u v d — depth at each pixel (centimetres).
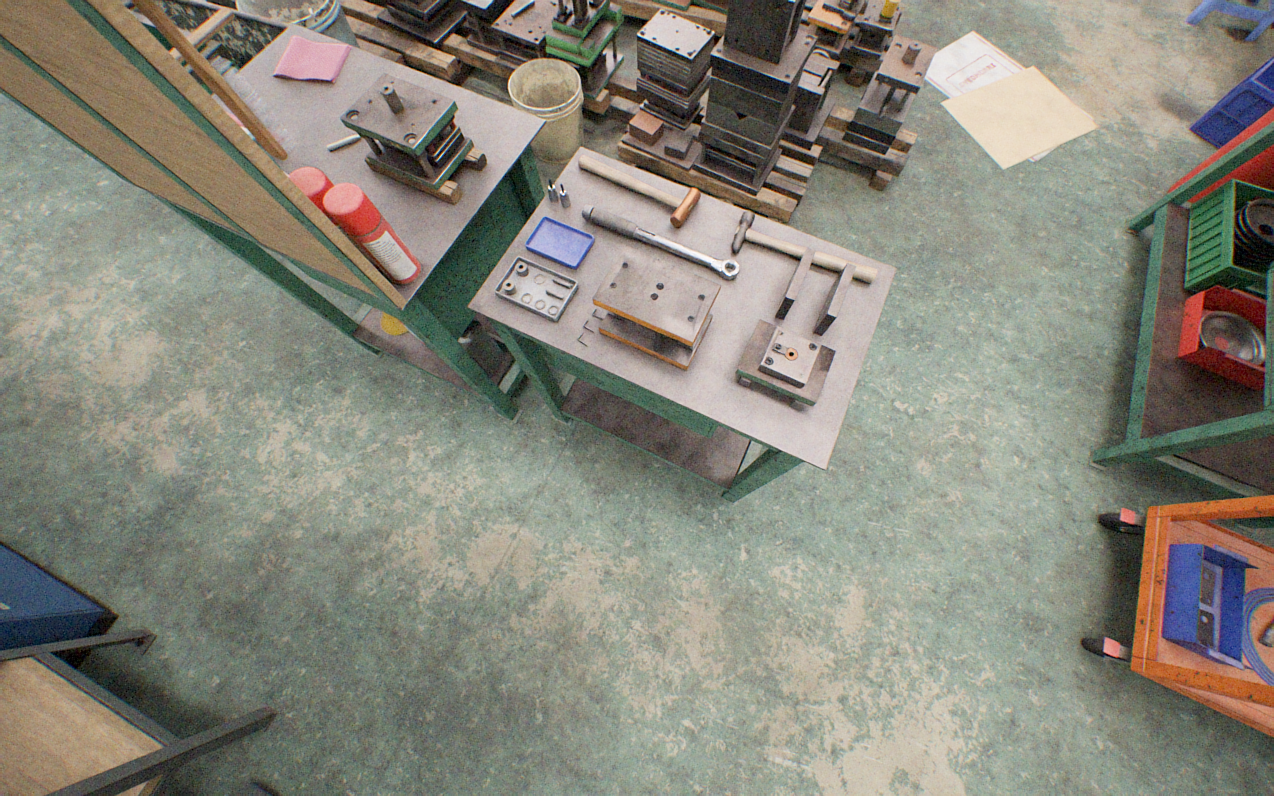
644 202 104.6
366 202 72.9
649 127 189.9
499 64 209.9
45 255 190.2
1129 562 156.4
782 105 152.7
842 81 231.7
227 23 150.3
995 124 222.8
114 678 140.4
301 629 145.6
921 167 213.6
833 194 207.4
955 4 253.1
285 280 131.1
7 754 106.1
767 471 104.9
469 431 168.0
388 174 97.1
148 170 81.2
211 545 153.6
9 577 134.3
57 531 154.3
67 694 110.9
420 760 134.7
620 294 81.4
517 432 168.2
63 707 109.3
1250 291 164.1
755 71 145.6
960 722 140.0
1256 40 247.1
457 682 141.5
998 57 239.1
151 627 145.2
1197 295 167.1
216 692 139.6
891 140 190.8
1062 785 135.1
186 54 52.2
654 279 82.5
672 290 81.8
